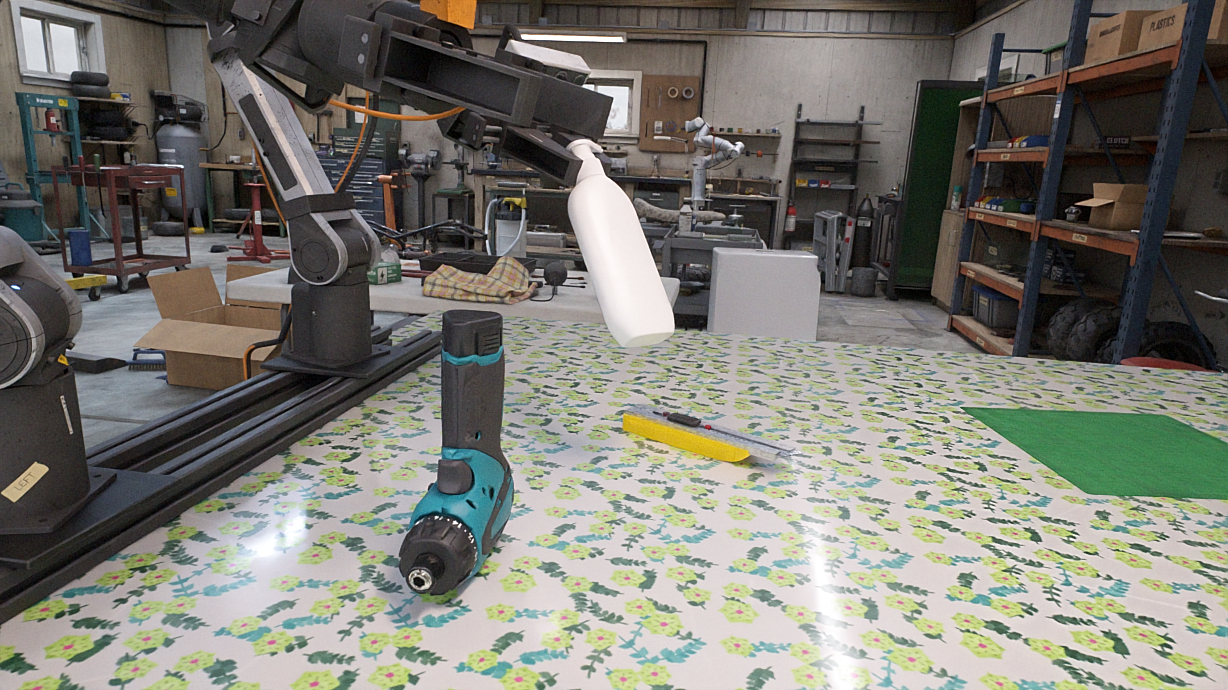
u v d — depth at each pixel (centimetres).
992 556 60.1
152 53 926.1
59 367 52.3
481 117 70.6
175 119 935.6
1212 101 376.1
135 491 56.0
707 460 76.4
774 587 54.2
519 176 852.0
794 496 69.1
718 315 273.1
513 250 651.9
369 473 69.7
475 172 855.1
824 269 709.2
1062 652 48.5
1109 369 120.5
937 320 602.4
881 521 65.1
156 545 56.0
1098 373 117.7
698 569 56.0
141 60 910.0
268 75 51.9
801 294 272.3
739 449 75.0
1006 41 666.6
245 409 81.0
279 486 66.3
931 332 556.9
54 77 792.1
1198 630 51.7
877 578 56.0
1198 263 376.0
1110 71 357.6
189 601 49.5
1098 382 112.6
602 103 45.3
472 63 41.1
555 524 61.8
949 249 627.1
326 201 88.6
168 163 917.6
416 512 51.2
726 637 48.2
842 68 845.5
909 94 842.0
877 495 70.2
